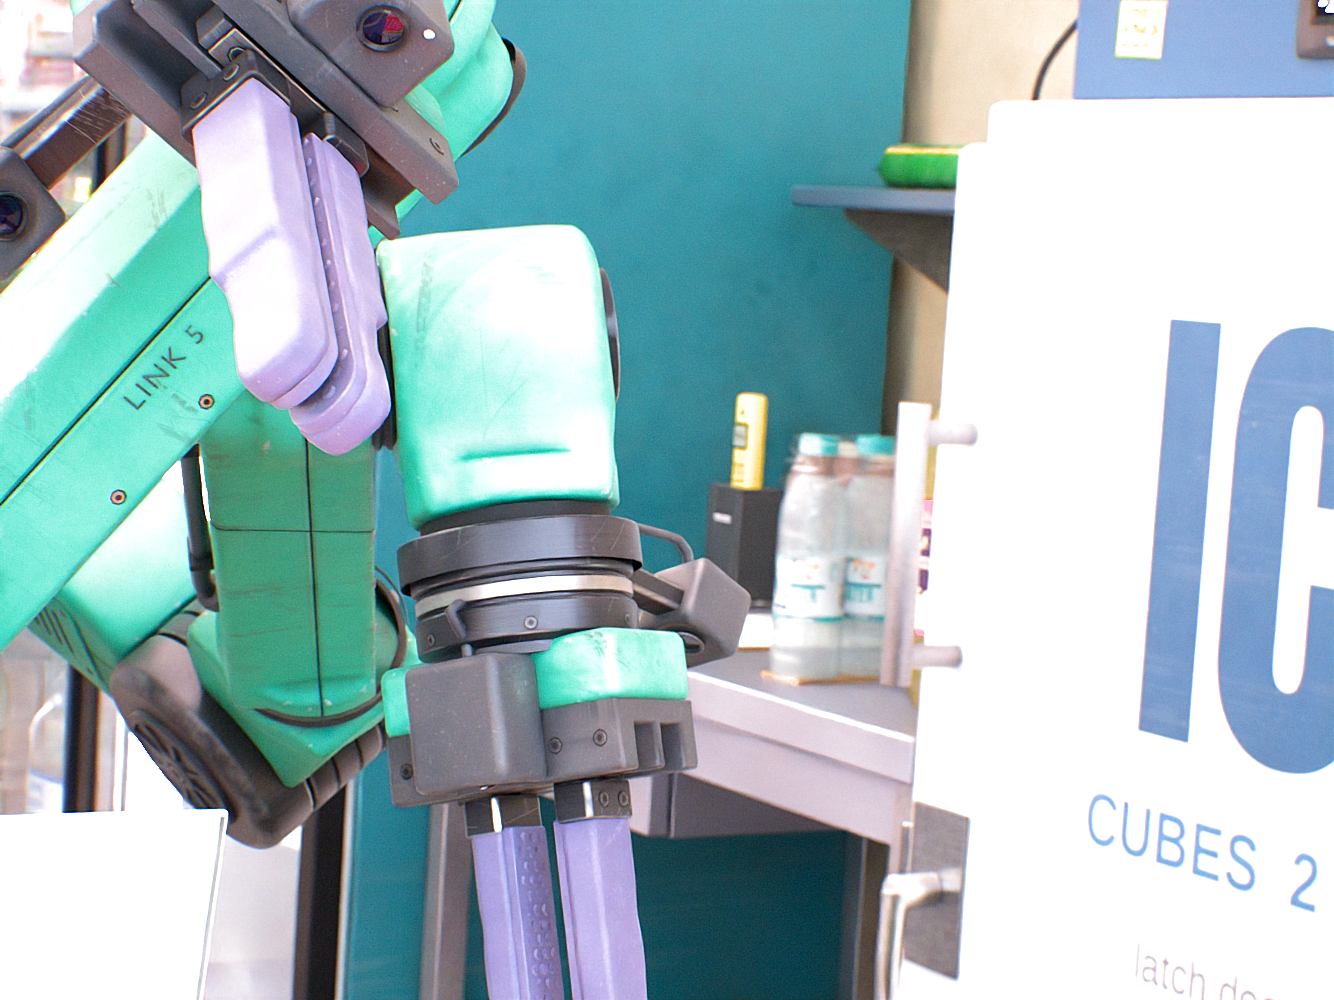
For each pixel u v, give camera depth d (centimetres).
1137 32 221.9
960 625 220.9
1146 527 203.2
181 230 77.6
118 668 113.3
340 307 60.3
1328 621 188.4
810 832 356.2
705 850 349.2
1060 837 210.8
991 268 218.0
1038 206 213.4
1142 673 203.5
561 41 328.4
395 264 87.6
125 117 72.7
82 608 115.0
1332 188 188.4
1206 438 198.1
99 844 78.7
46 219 72.4
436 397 87.0
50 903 78.7
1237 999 195.3
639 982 86.7
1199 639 198.6
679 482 342.0
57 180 72.7
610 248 334.2
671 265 338.3
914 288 358.3
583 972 86.1
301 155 64.2
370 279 62.5
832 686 273.2
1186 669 199.7
